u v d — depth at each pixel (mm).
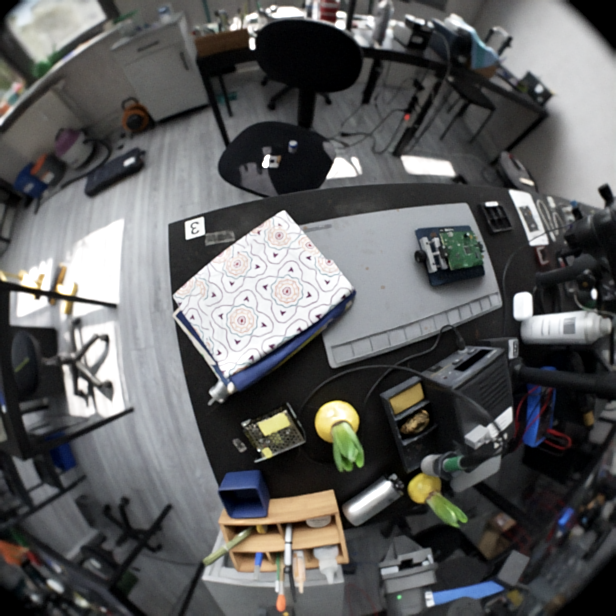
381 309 339
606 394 100
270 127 700
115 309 1077
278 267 336
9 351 365
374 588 796
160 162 1205
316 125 1241
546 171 796
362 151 1213
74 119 906
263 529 247
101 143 1137
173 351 1053
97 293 1088
